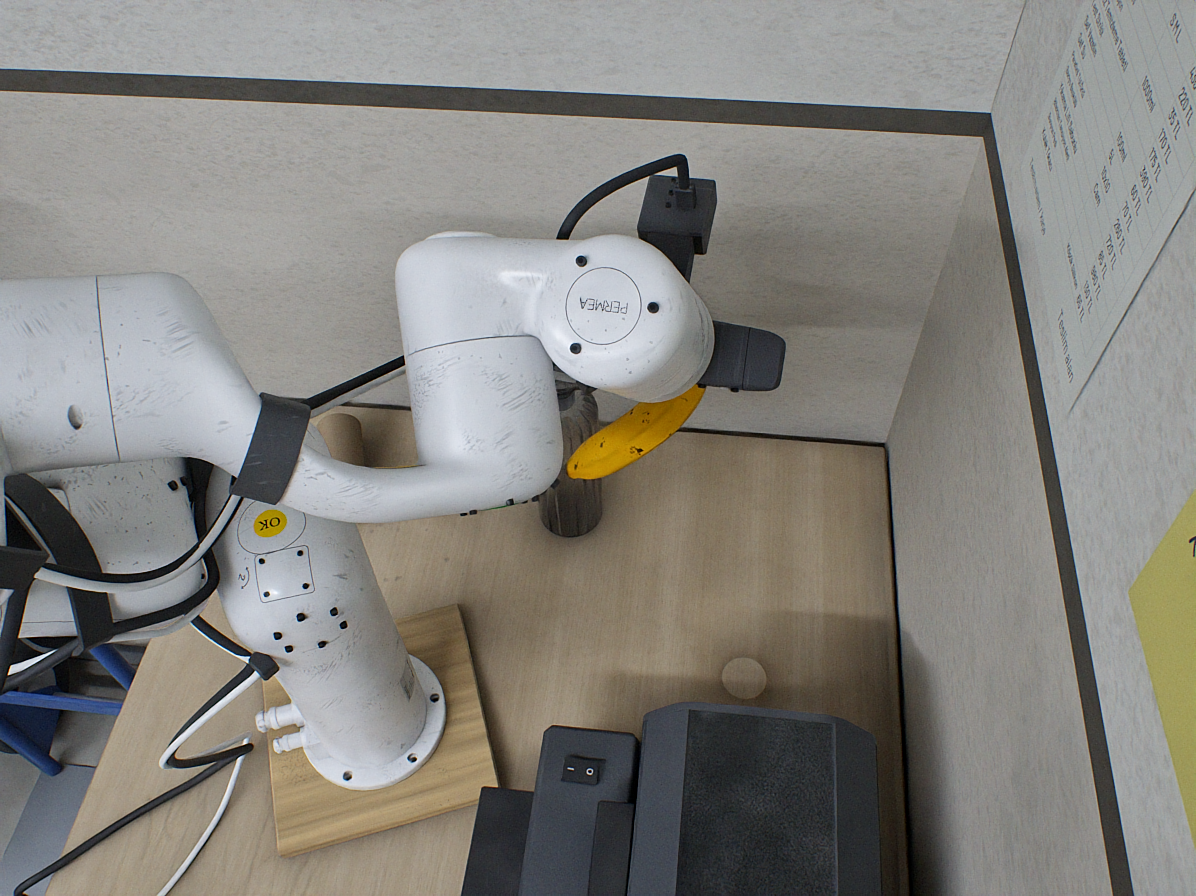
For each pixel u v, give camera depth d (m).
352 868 0.823
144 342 0.422
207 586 0.601
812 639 0.936
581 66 0.776
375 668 0.736
